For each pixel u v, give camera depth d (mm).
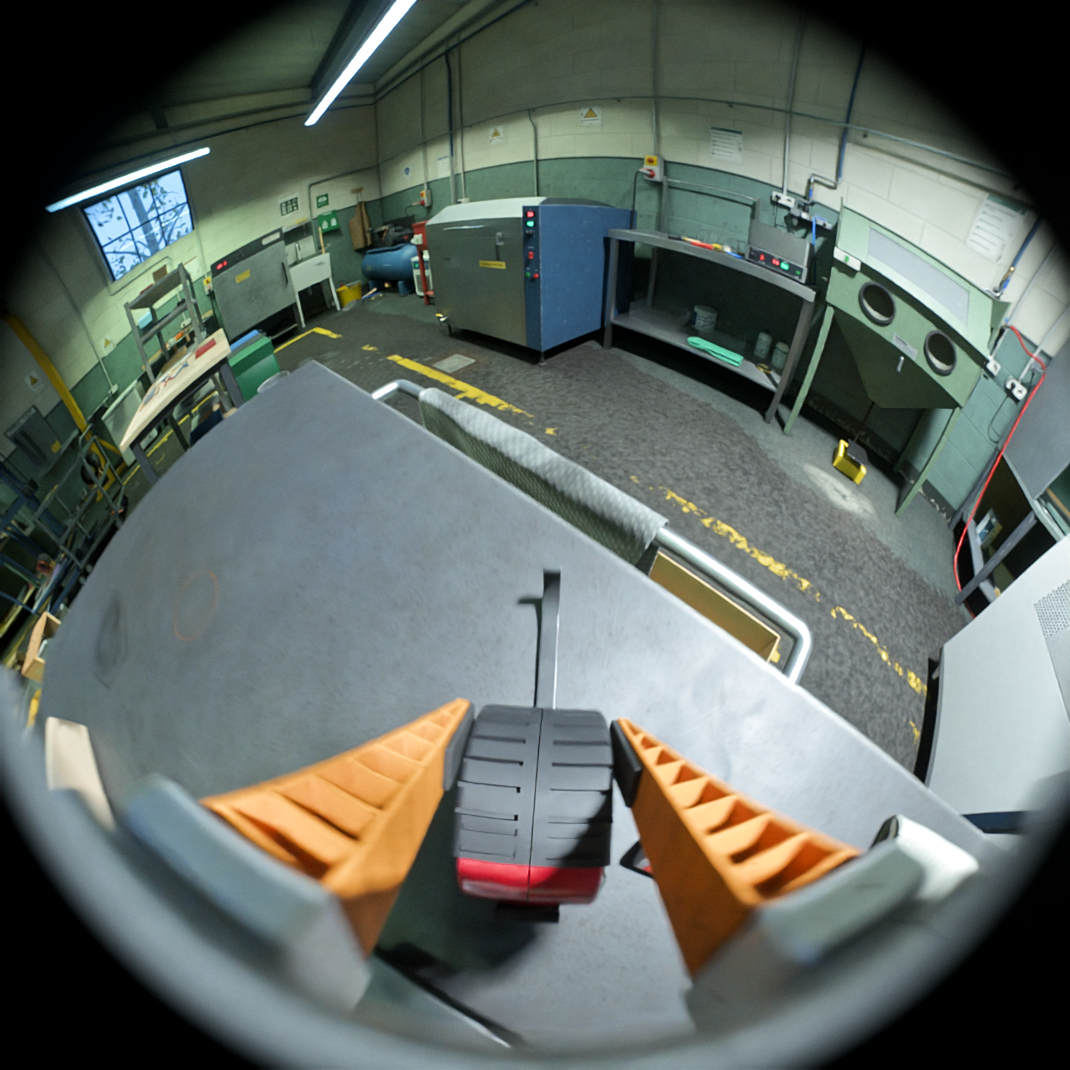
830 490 1426
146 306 824
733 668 156
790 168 764
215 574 190
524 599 182
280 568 194
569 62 685
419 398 383
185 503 239
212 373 827
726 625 1008
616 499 274
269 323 3163
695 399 1840
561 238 1454
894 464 1558
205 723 126
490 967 66
